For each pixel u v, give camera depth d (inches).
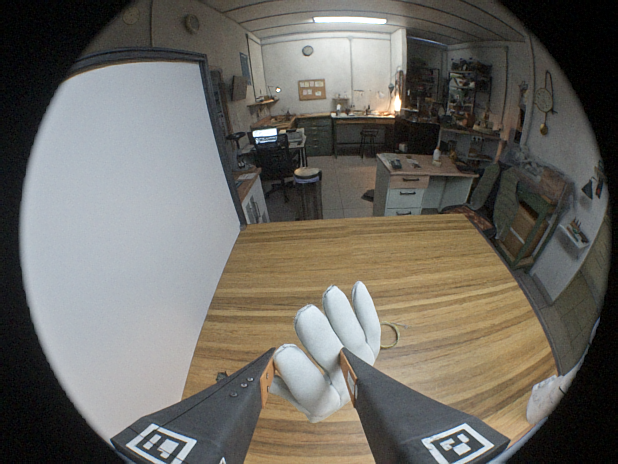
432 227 38.52
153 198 17.87
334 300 6.18
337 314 6.24
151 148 16.93
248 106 111.35
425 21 75.44
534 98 40.26
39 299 4.19
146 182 16.71
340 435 14.48
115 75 9.45
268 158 101.32
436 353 19.96
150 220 17.45
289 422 15.81
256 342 23.31
